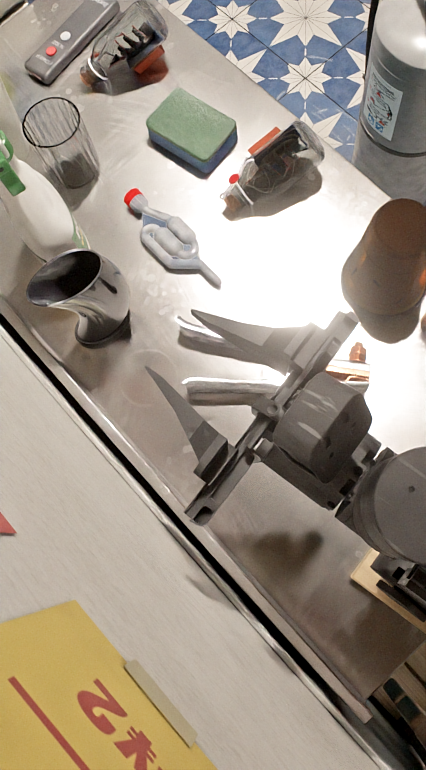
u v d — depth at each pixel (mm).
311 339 423
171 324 750
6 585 189
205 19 1880
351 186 771
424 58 1096
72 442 523
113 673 203
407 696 738
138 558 387
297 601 668
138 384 737
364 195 767
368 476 384
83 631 210
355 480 401
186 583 462
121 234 782
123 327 747
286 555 679
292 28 1847
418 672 1014
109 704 180
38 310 769
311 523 685
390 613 657
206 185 788
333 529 682
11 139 829
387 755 633
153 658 256
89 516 362
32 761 126
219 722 262
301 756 335
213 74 825
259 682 401
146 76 833
